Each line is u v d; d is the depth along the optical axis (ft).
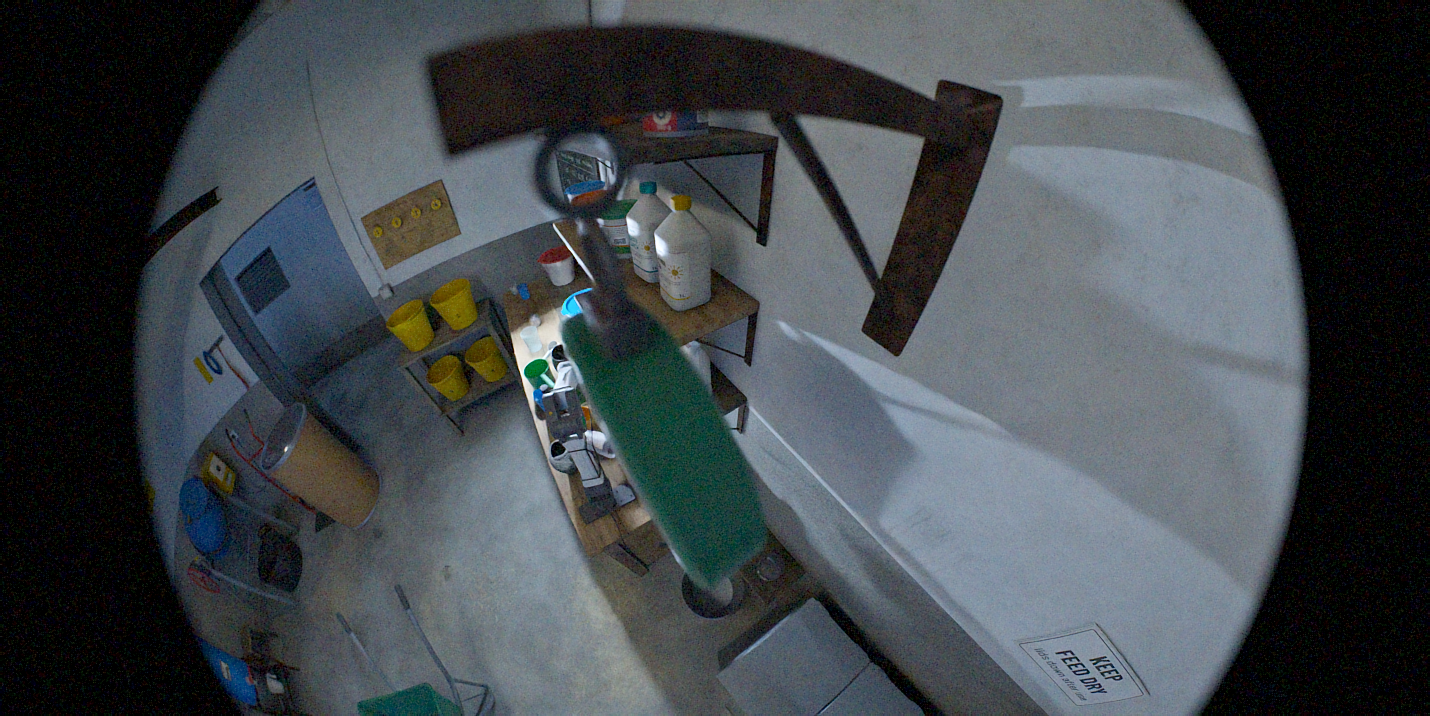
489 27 2.929
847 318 1.521
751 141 1.246
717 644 4.249
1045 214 0.615
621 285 0.344
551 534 5.386
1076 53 0.264
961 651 1.543
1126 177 0.340
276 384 3.221
